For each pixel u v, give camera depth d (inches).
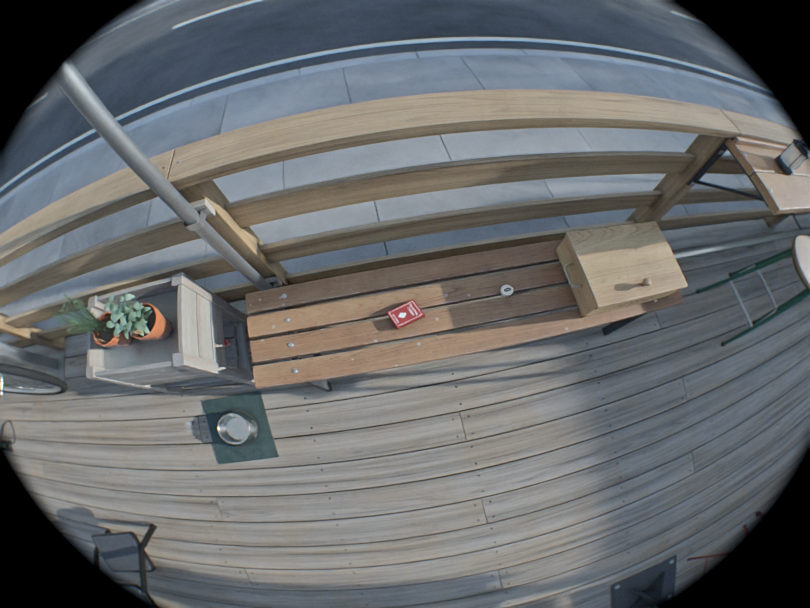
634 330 62.79
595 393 59.06
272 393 60.89
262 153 27.54
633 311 45.78
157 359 42.03
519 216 51.04
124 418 58.78
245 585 46.47
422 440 57.58
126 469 54.74
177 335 43.17
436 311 46.69
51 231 26.61
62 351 64.04
